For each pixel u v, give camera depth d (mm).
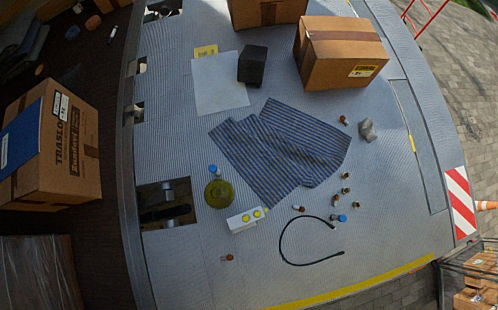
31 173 383
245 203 706
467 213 752
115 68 776
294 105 784
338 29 632
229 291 647
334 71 679
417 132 805
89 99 742
